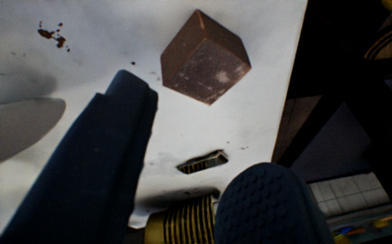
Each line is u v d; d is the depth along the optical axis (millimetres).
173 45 118
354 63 483
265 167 85
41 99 120
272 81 162
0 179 205
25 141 89
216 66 110
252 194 83
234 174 296
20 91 131
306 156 772
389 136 402
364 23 965
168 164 239
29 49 111
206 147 224
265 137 229
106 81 136
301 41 986
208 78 116
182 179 279
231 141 223
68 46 114
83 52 118
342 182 1890
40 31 105
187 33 110
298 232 63
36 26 103
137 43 119
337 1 858
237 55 108
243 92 167
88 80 133
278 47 138
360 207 1773
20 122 96
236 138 220
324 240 61
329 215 1779
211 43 99
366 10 913
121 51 121
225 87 122
